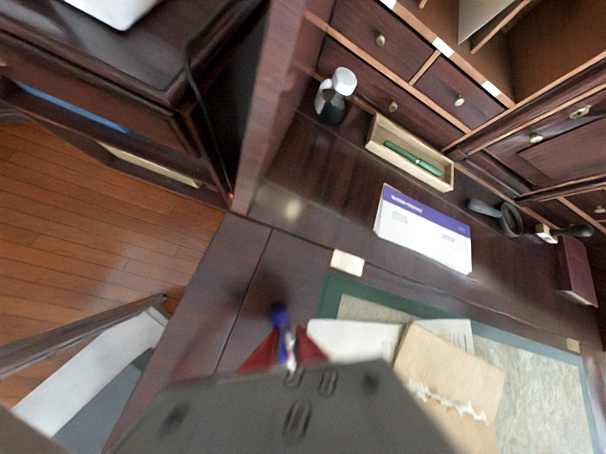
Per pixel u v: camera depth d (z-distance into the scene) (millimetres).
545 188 355
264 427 50
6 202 643
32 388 568
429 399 212
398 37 217
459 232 315
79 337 369
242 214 196
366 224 254
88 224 706
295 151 241
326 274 214
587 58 192
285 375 70
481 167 350
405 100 281
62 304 632
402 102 285
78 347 622
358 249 239
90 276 673
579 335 382
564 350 350
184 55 208
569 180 324
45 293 624
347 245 235
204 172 510
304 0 101
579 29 209
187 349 155
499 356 283
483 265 324
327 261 220
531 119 256
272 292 189
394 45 225
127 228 745
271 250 199
